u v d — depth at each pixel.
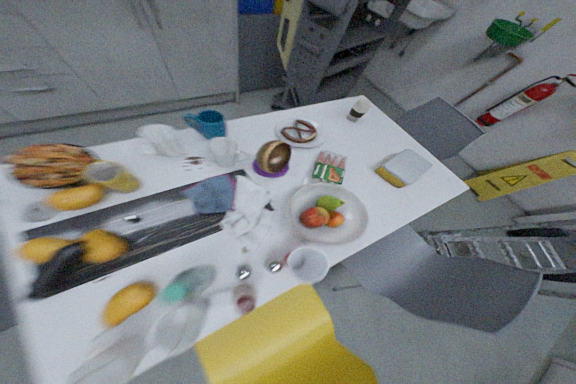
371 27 1.340
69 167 0.429
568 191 1.506
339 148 0.728
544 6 1.191
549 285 1.460
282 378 0.574
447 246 1.152
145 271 0.441
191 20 1.035
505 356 1.173
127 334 0.387
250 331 0.654
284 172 0.621
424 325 1.172
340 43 1.156
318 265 0.438
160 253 0.454
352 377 0.504
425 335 1.147
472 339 1.184
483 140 1.756
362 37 1.247
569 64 1.225
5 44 0.843
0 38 0.821
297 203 0.548
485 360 1.143
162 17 0.974
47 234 0.439
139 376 0.861
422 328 1.162
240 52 1.464
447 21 1.550
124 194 0.511
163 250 0.466
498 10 1.331
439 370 1.078
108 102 1.265
